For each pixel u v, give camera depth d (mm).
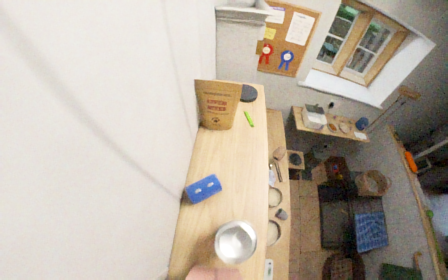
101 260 81
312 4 608
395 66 838
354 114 1293
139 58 116
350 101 1169
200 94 344
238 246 194
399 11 431
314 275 1306
